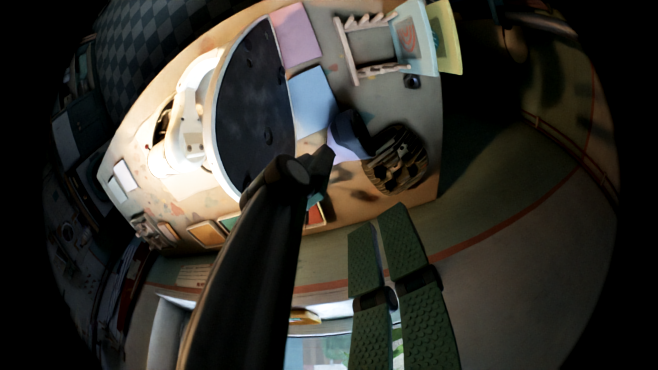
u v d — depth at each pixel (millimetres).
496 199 430
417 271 96
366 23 219
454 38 143
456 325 243
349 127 277
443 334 52
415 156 367
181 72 233
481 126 787
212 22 636
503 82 733
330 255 495
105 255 727
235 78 150
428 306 71
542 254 225
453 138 769
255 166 203
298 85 290
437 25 156
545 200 316
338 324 469
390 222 137
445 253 385
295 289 436
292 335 467
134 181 362
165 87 241
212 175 400
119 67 489
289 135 300
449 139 772
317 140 373
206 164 378
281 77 255
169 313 475
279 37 229
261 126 212
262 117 213
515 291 218
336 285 418
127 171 332
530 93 534
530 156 481
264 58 198
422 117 350
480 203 448
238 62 149
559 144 413
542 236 256
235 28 208
